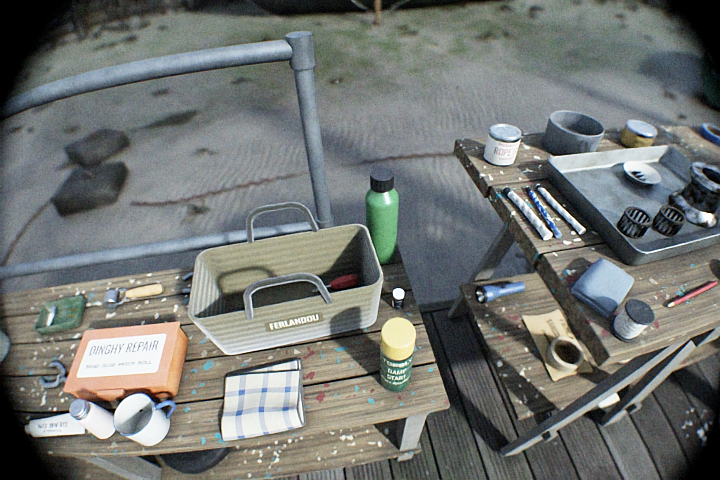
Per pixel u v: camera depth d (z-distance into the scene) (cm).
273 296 87.5
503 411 115.8
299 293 88.0
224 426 64.2
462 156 84.9
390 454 95.5
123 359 68.9
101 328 82.0
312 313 71.0
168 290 90.6
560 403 91.1
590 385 94.0
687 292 52.2
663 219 60.5
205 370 74.6
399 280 91.5
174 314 85.2
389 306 85.8
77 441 62.1
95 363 68.0
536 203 68.1
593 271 53.1
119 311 85.8
